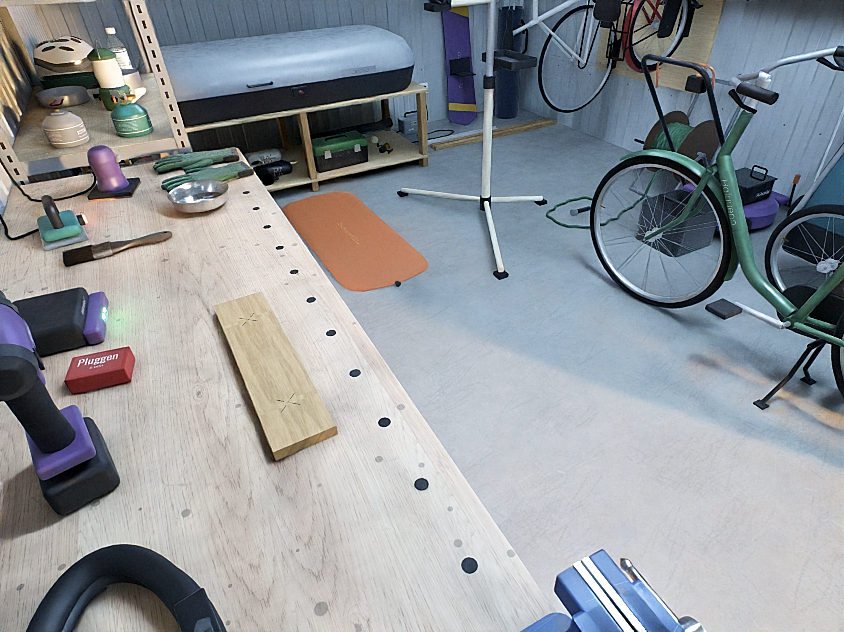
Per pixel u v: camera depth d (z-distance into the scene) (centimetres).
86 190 150.5
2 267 118.6
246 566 60.8
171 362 90.2
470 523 63.8
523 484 172.9
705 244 286.8
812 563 149.6
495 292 262.4
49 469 63.4
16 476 72.5
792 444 182.0
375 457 72.3
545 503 167.0
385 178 386.3
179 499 68.3
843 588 144.1
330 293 105.1
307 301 103.2
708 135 318.3
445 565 59.9
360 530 63.7
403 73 357.4
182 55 314.6
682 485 170.5
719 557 151.6
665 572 148.6
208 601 53.4
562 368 216.3
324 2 402.4
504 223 321.6
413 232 317.1
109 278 113.1
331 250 301.1
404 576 59.1
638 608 43.6
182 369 88.6
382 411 79.0
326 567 60.3
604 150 412.6
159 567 57.5
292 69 325.8
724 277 211.4
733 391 202.5
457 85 465.5
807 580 146.0
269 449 74.2
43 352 92.0
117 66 196.8
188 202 140.5
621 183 361.3
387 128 421.6
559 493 169.7
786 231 232.4
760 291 194.5
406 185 374.5
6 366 53.1
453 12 440.9
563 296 257.2
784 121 305.0
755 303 246.4
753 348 221.6
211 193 144.7
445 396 206.2
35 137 178.0
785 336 227.0
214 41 349.9
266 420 76.1
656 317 241.0
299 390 80.8
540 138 441.5
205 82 308.4
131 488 70.0
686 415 193.8
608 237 302.2
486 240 305.4
